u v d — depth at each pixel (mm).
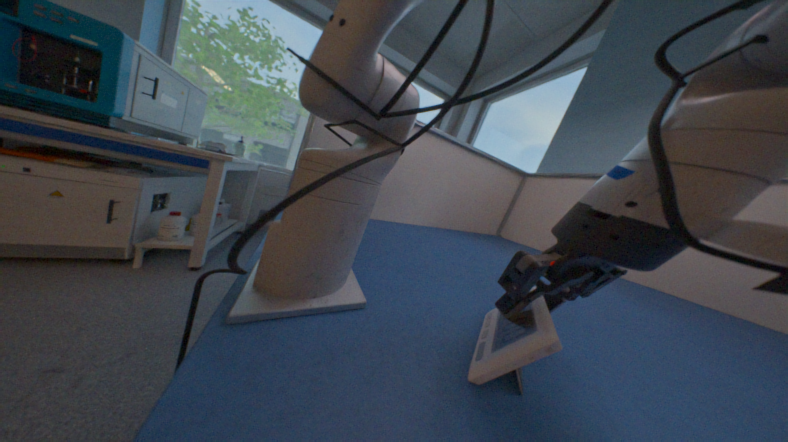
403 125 201
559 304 210
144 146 845
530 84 1852
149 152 841
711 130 111
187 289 920
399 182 828
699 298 622
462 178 984
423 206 928
